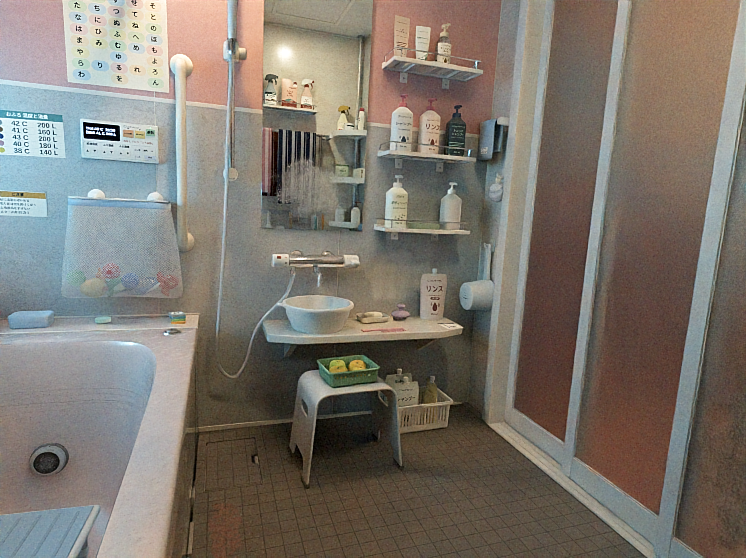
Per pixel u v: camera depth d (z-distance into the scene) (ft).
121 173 5.187
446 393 7.012
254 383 6.047
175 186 5.381
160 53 5.119
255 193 5.674
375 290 6.379
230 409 6.001
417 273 6.540
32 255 5.044
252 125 5.540
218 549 3.937
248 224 5.706
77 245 5.052
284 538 4.097
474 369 6.960
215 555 3.869
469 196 6.608
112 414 4.482
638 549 4.145
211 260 5.636
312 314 5.291
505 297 6.174
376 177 6.128
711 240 3.578
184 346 4.433
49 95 4.867
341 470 5.182
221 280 5.424
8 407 4.240
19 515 3.598
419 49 5.859
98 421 4.473
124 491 2.231
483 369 6.726
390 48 5.917
